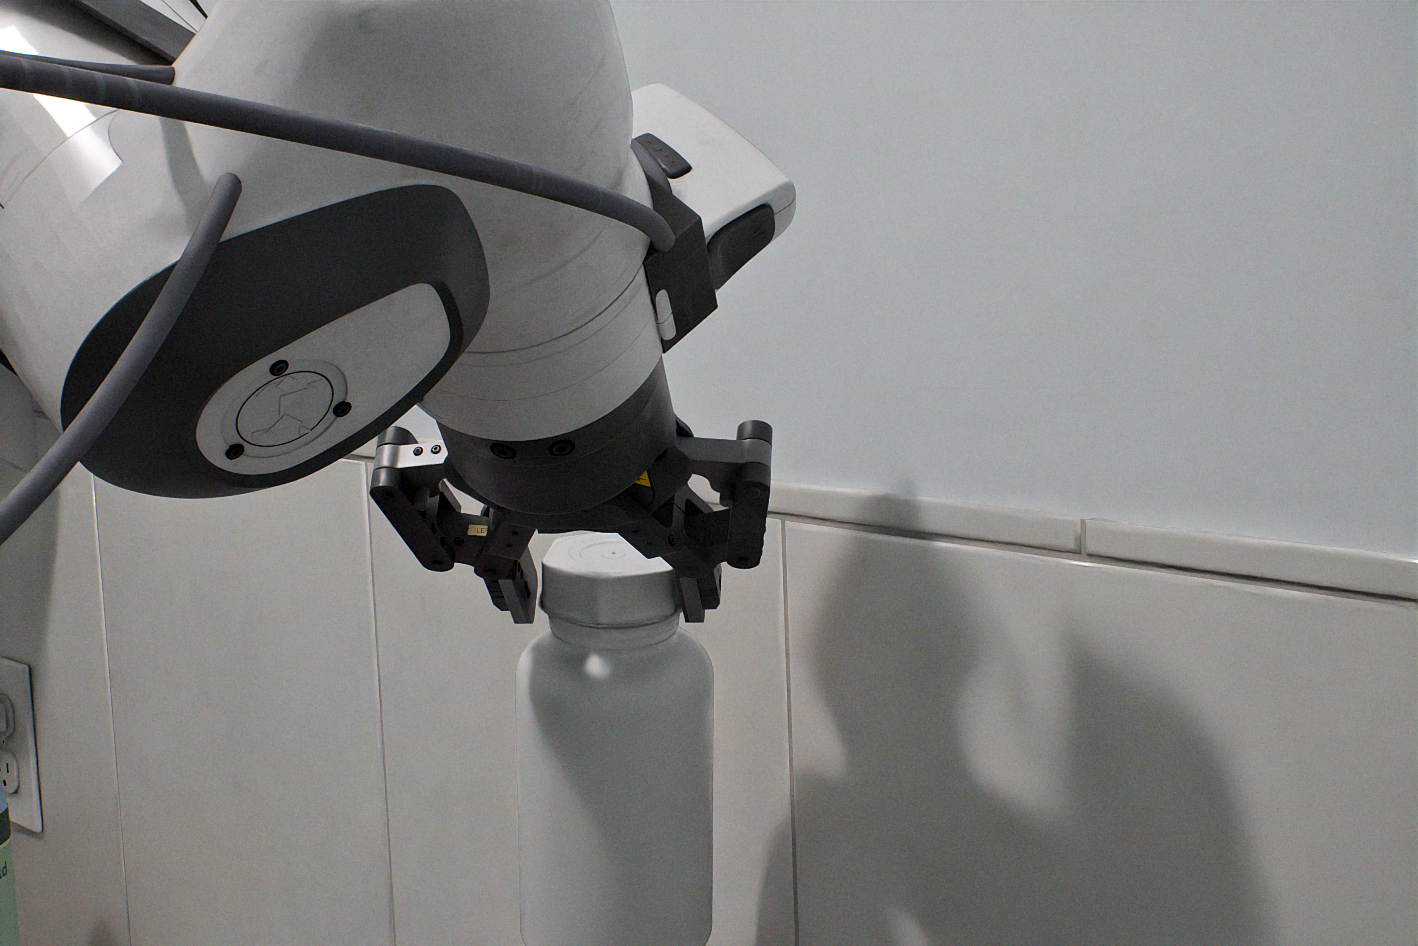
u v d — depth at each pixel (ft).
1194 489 2.366
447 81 1.657
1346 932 2.272
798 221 2.768
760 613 2.891
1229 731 2.350
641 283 1.994
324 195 1.670
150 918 4.362
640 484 2.330
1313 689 2.264
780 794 2.906
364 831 3.709
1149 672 2.420
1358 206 2.175
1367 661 2.213
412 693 3.545
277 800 3.919
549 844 2.633
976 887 2.658
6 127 1.724
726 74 2.833
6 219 1.699
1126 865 2.479
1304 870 2.301
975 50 2.517
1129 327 2.403
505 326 1.921
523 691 2.615
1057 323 2.478
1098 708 2.481
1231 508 2.333
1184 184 2.326
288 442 1.755
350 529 3.622
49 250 1.666
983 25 2.504
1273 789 2.317
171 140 1.652
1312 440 2.248
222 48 1.651
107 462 1.716
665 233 1.814
